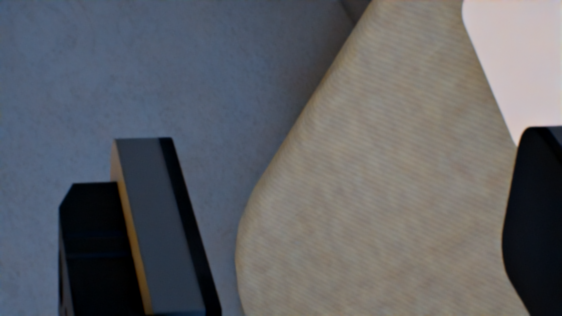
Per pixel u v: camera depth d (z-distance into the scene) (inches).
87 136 33.51
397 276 25.19
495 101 22.33
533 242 7.07
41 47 33.84
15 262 31.24
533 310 7.10
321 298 26.86
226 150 35.45
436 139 23.47
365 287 25.89
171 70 35.56
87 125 33.63
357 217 25.43
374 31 23.69
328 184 25.69
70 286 5.81
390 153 24.33
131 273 5.93
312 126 25.52
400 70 23.54
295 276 27.19
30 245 31.59
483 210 23.25
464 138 23.03
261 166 35.82
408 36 23.18
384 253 25.24
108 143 33.73
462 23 22.29
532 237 7.08
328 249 26.27
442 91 23.04
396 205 24.64
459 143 23.15
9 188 31.89
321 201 25.97
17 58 33.37
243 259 28.17
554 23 20.12
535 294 7.06
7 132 32.44
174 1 36.50
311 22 38.67
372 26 23.71
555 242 6.81
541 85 20.62
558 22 20.07
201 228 34.13
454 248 23.99
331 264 26.34
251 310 28.51
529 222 7.11
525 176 7.14
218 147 35.36
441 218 23.98
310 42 38.36
